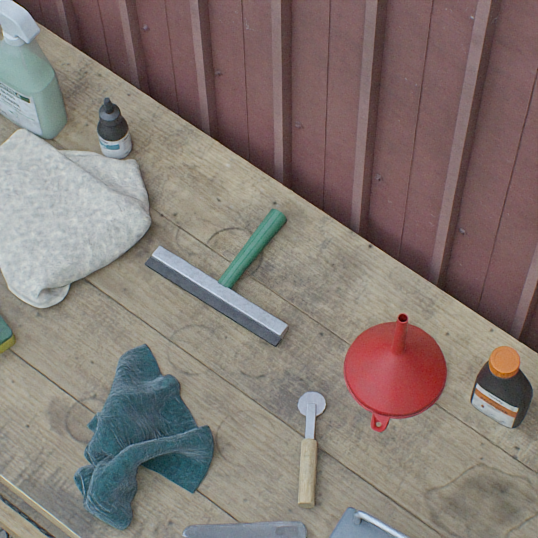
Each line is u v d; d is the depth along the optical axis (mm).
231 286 2119
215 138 2345
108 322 2115
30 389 2073
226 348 2093
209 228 2178
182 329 2107
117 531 1980
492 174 1898
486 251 2062
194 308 2121
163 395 2039
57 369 2085
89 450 1980
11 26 2035
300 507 1989
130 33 2236
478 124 1830
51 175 2187
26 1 2443
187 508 1992
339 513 1984
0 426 2050
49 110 2190
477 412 2043
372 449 2022
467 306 2229
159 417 2039
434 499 1989
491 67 1720
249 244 2136
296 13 1915
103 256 2130
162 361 2087
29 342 2104
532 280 2001
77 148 2243
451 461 2012
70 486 2009
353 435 2032
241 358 2086
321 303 2121
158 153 2236
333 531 1898
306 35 1940
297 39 1963
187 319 2114
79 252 2118
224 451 2026
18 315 2123
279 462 2018
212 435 2003
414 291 2126
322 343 2093
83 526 1983
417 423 2037
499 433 2029
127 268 2152
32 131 2237
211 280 2118
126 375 2048
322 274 2141
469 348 2085
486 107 1790
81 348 2098
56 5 2378
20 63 2164
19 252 2117
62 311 2124
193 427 2038
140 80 2350
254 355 2087
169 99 2365
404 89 1882
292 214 2185
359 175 2099
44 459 2027
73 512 1992
